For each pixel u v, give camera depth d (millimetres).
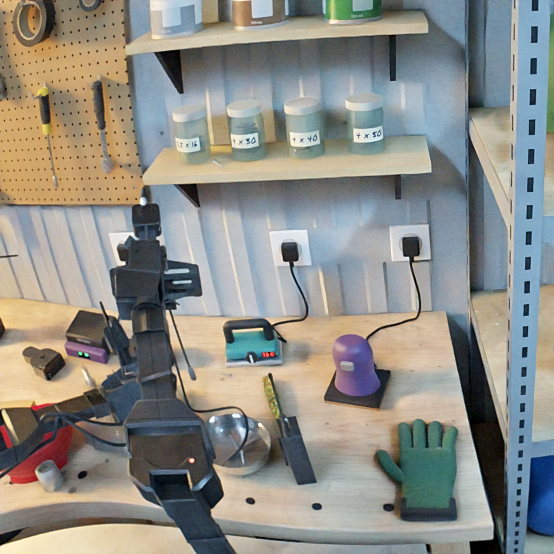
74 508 734
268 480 901
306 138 1146
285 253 1302
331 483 922
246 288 1345
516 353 918
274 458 958
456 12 1243
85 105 1120
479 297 1420
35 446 608
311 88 1231
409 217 1360
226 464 903
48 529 808
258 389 1136
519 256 863
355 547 816
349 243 1361
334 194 1318
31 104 1081
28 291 1237
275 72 1212
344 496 897
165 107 1184
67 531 711
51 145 1124
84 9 1028
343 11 1070
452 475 947
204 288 1326
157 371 553
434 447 1006
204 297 1333
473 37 1259
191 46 1012
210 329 1304
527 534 1215
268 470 926
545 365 1195
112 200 1199
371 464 980
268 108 1227
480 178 1360
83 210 1206
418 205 1354
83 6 1025
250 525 794
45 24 986
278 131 1251
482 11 1246
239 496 845
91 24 1069
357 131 1169
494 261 1438
